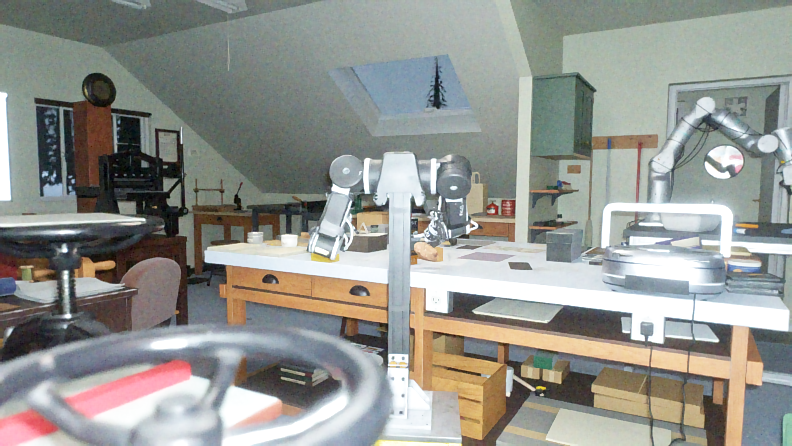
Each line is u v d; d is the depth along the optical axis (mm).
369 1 3912
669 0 3974
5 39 4732
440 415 1539
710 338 1700
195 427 325
